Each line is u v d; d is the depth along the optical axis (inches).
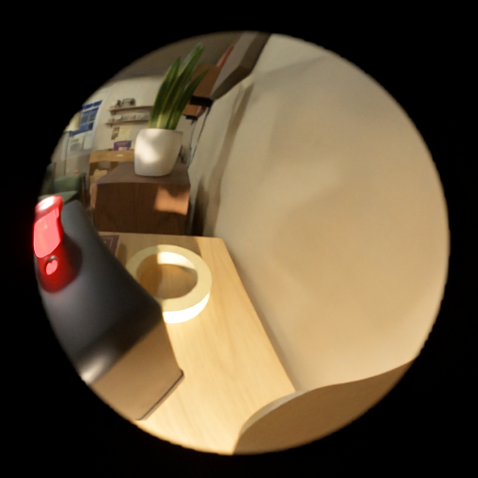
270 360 5.33
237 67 9.90
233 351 5.39
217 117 21.02
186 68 8.64
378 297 3.06
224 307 7.15
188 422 2.31
